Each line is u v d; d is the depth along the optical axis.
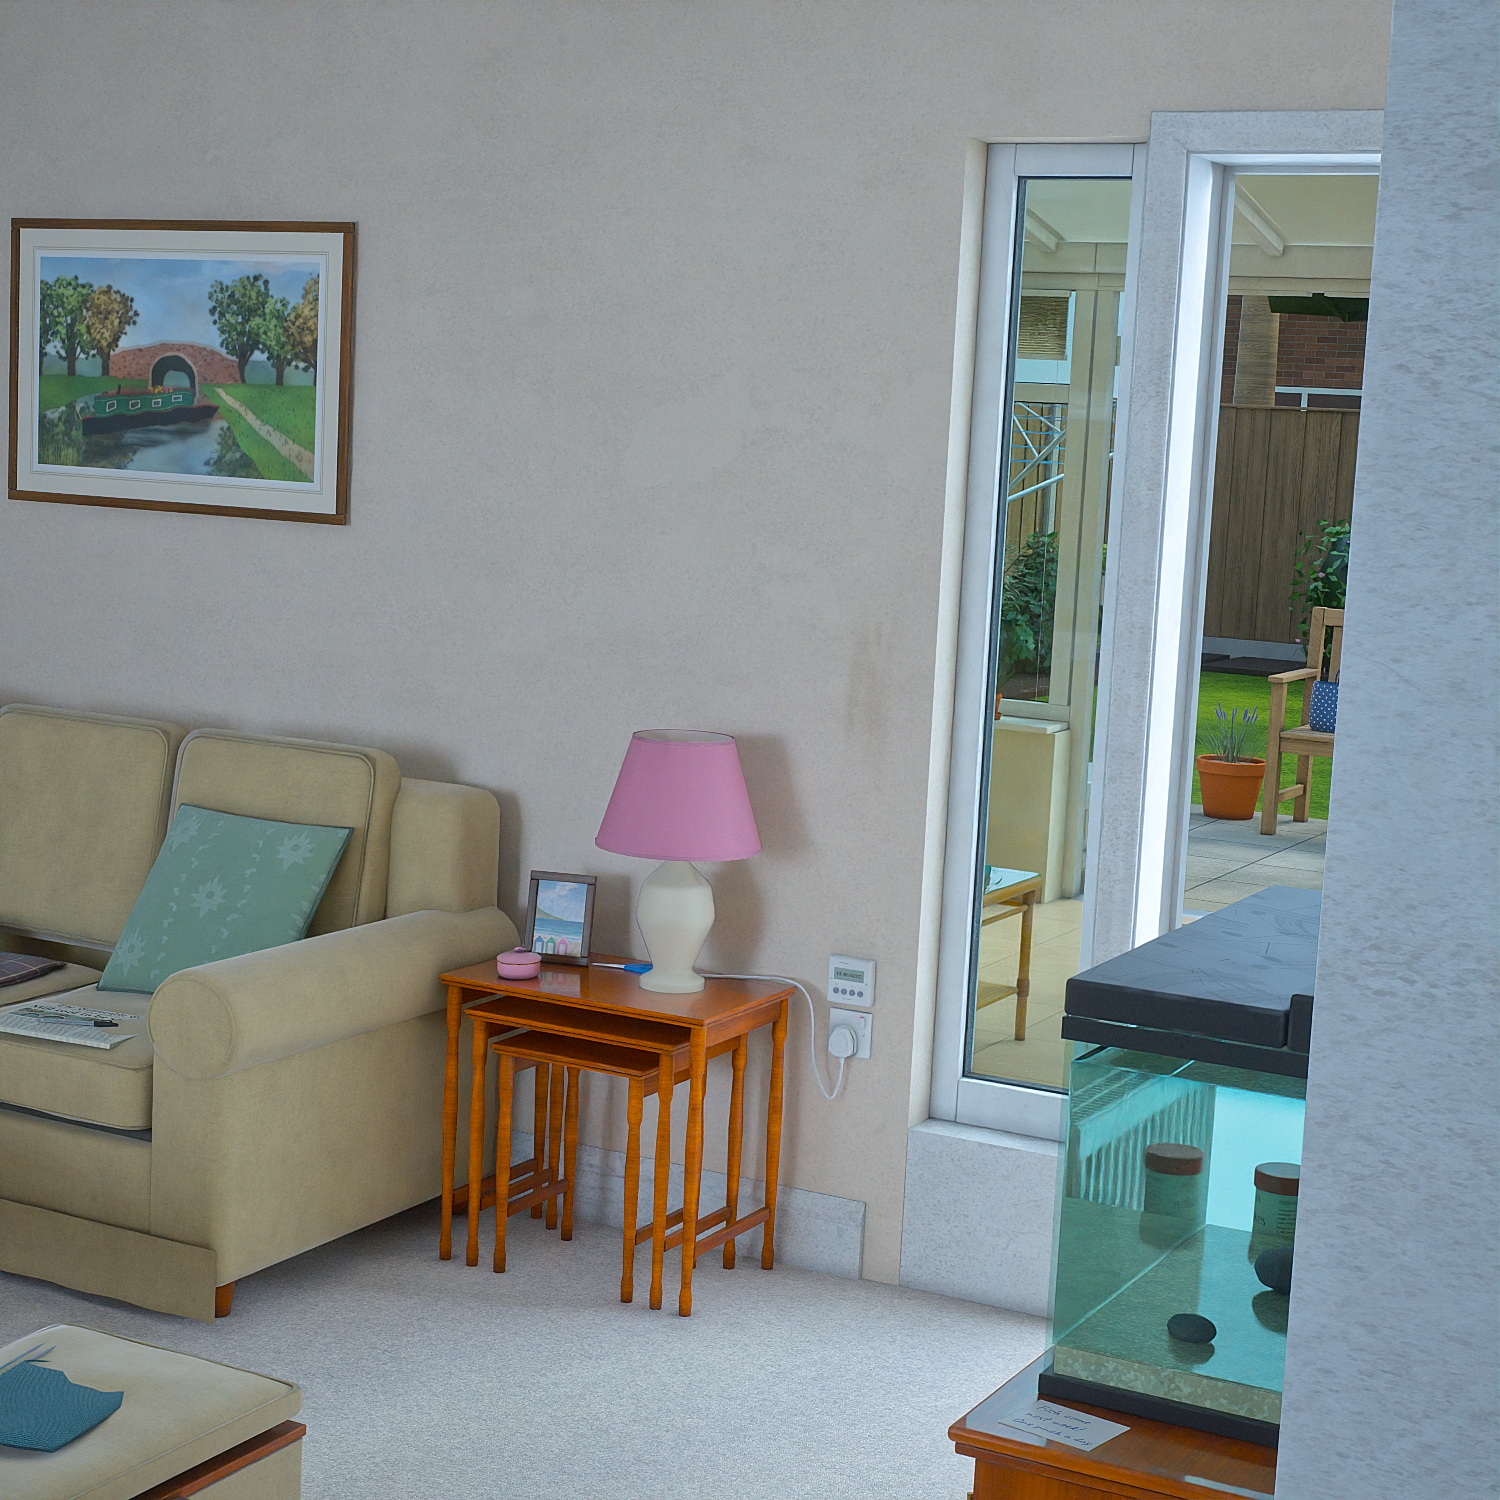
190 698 5.494
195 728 5.494
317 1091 4.581
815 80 4.687
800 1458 4.003
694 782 4.613
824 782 4.804
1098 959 4.560
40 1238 4.555
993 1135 4.765
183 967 4.799
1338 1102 1.513
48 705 5.683
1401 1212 1.501
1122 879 4.530
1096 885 4.569
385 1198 4.797
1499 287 1.429
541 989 4.687
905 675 4.706
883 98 4.627
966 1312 4.699
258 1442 3.195
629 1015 4.587
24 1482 2.901
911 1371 4.393
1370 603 1.478
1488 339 1.435
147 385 5.449
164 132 5.393
